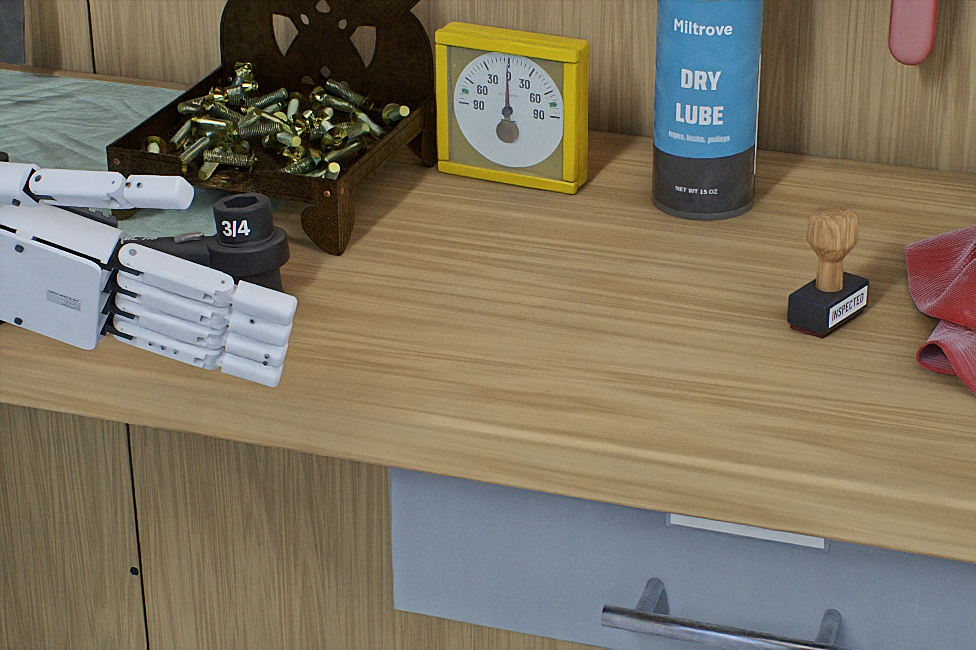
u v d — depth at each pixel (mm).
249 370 1090
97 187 974
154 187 958
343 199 1352
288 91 1510
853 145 1493
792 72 1484
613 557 1237
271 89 1514
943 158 1476
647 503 1153
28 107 1593
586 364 1228
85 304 1060
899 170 1475
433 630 1790
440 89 1451
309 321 1280
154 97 1609
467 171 1468
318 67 1493
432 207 1427
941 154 1475
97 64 1661
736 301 1298
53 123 1564
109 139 1536
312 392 1202
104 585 1886
